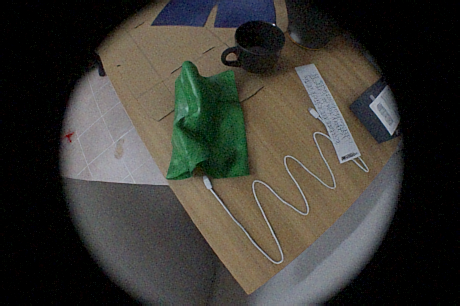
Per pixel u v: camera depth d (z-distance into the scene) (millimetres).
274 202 305
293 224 295
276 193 308
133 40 402
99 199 403
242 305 382
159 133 340
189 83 275
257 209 303
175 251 579
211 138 330
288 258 282
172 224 710
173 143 295
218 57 375
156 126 343
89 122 1233
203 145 265
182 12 417
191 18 407
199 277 589
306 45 370
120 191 521
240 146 318
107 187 469
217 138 323
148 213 594
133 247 405
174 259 537
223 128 322
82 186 368
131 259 367
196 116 278
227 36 391
